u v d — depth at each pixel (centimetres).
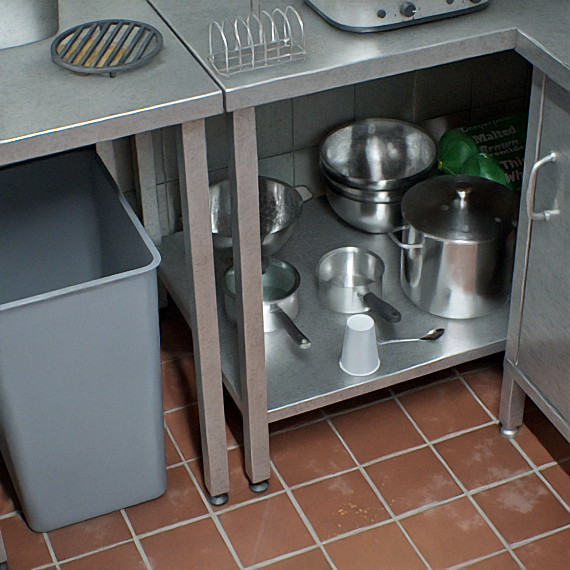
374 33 210.4
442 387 277.0
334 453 261.9
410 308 266.4
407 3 207.8
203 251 215.4
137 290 220.6
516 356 250.0
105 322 221.9
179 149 205.1
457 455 260.5
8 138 186.6
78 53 204.5
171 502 252.3
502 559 238.3
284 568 238.3
